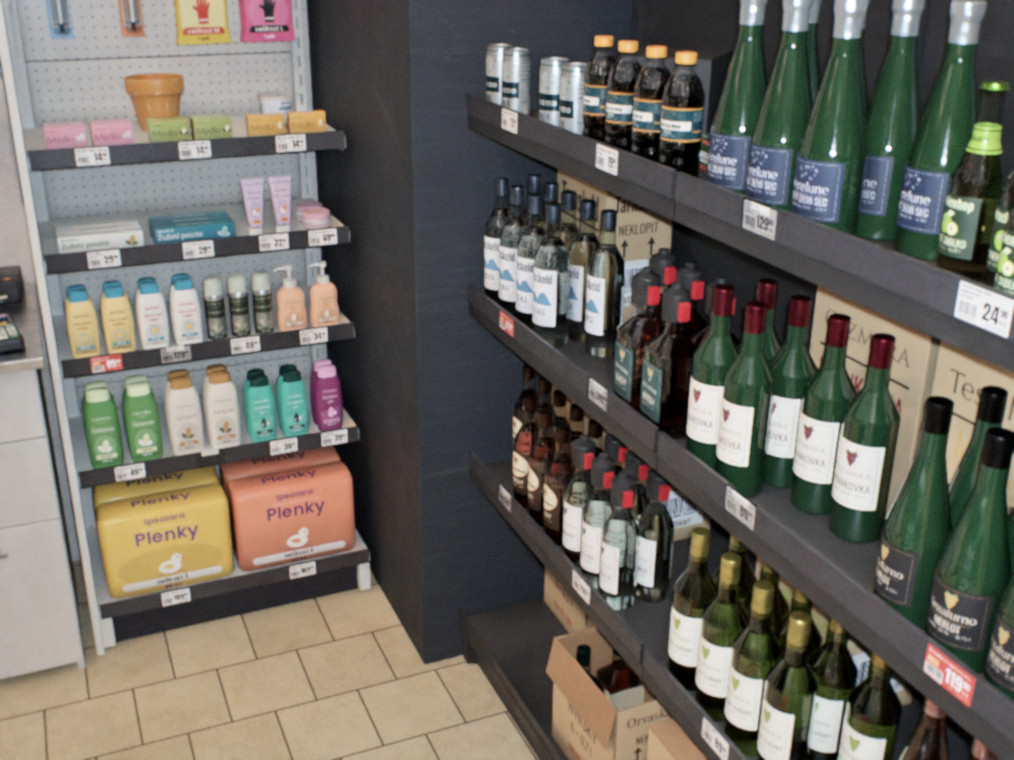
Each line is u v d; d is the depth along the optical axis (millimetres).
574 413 2343
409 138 2345
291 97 2707
